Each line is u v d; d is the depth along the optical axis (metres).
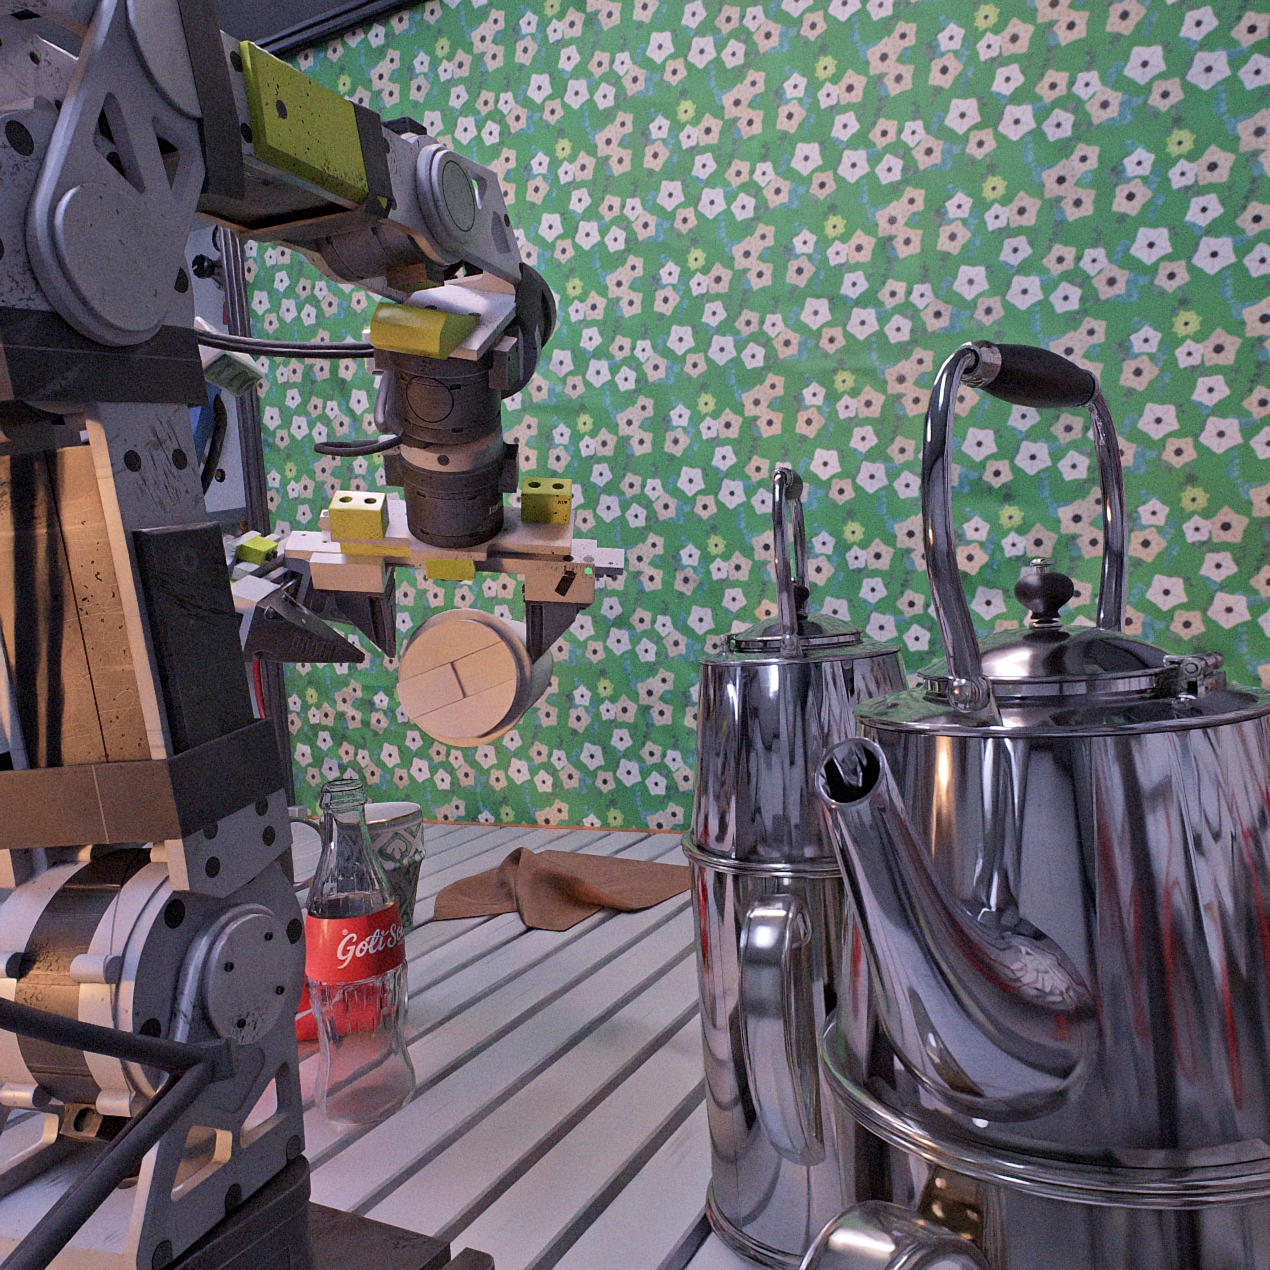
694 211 1.100
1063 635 0.224
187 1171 0.359
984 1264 0.198
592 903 0.917
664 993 0.711
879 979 0.186
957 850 0.206
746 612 1.107
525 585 0.654
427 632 0.694
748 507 1.097
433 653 0.693
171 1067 0.326
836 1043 0.245
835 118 1.027
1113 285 0.929
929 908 0.175
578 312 1.170
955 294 0.989
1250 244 0.882
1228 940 0.194
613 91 1.131
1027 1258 0.197
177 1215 0.328
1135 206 0.917
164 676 0.340
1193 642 0.922
